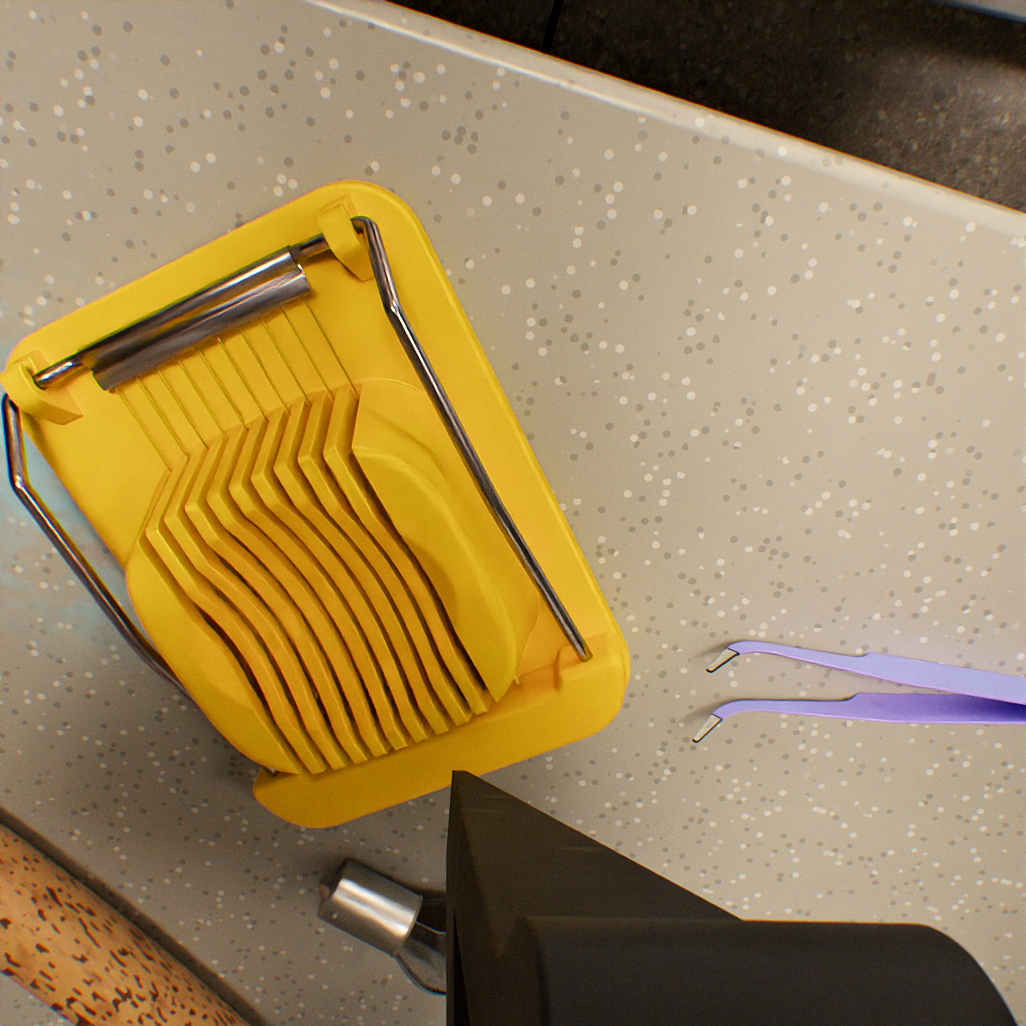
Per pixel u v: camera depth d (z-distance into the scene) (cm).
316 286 18.5
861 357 19.4
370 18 17.1
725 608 22.0
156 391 19.5
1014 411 19.9
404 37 17.2
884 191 18.1
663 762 24.0
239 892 26.3
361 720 20.0
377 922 24.4
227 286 18.1
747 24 96.7
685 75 98.8
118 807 25.1
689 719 23.4
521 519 20.6
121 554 21.2
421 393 19.4
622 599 22.0
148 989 25.2
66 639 22.9
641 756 23.9
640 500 20.9
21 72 17.6
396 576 19.0
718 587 21.8
